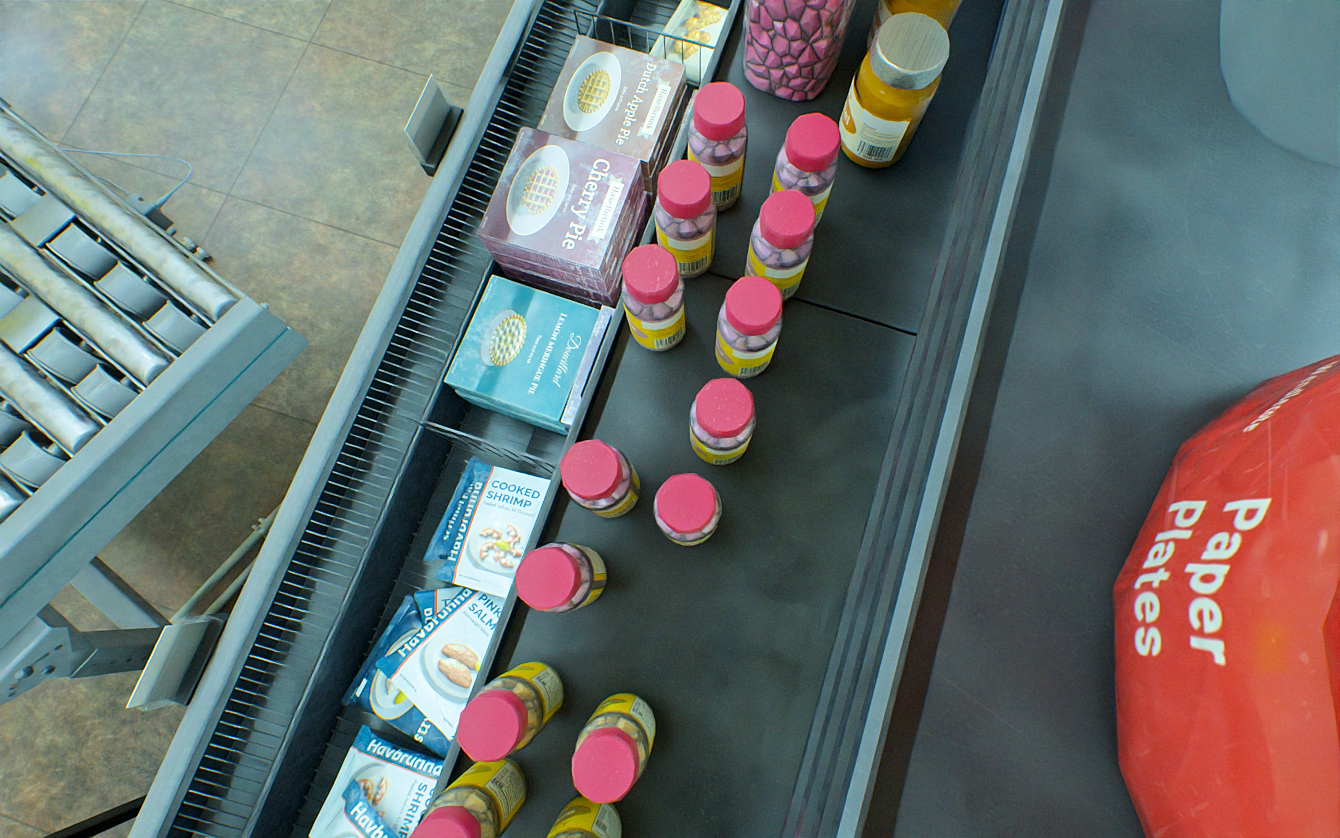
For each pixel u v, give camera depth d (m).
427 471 1.341
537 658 0.477
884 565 0.215
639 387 0.521
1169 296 0.227
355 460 1.296
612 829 0.416
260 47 2.148
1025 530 0.210
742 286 0.421
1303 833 0.134
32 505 1.060
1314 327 0.224
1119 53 0.248
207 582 1.715
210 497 1.833
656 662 0.476
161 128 2.084
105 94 2.110
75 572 1.185
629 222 1.297
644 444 0.511
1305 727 0.137
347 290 1.966
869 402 0.518
